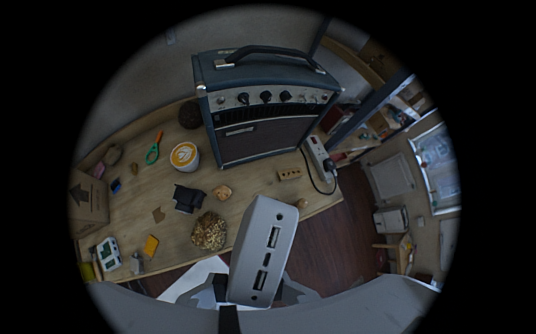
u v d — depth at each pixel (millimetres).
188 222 365
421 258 962
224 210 393
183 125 381
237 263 67
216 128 229
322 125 552
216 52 151
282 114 260
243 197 411
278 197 432
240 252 68
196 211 376
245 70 145
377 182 1528
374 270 1474
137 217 328
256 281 74
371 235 1563
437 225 728
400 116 676
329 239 1413
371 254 1507
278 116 260
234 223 391
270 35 229
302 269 1290
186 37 153
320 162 456
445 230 602
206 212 372
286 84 168
